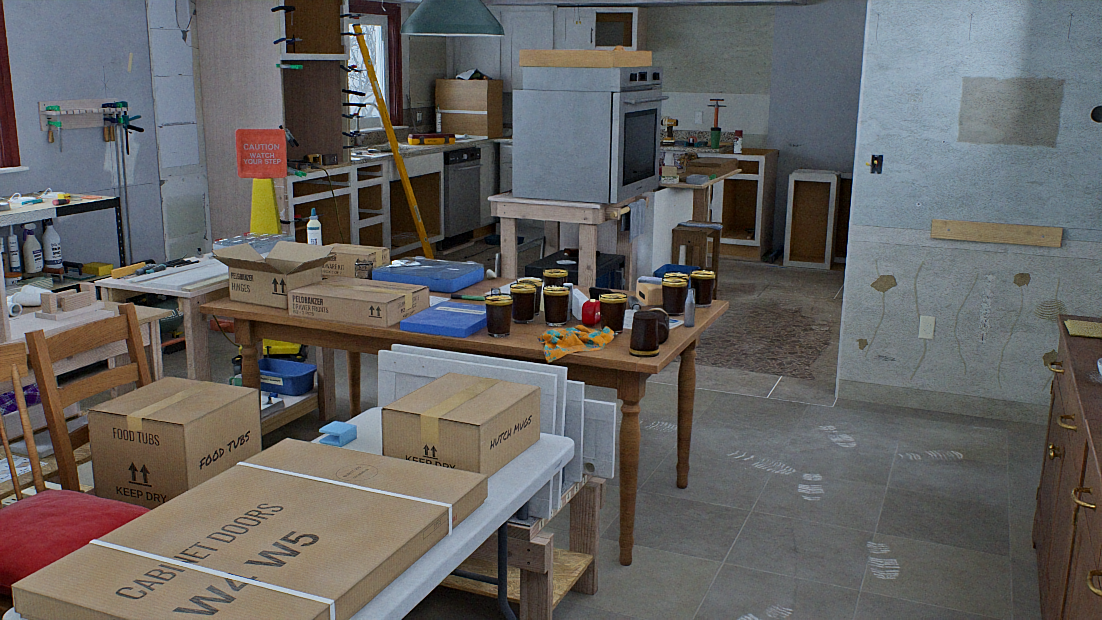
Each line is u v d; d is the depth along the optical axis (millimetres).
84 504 2554
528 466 2435
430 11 3556
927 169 4853
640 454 4473
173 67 6544
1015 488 4167
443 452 2355
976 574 3466
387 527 1969
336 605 1714
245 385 3963
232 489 2132
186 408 2822
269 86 6573
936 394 5060
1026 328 4832
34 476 2741
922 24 4727
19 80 5518
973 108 4719
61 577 1769
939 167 4830
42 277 5250
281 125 6597
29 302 3375
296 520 1996
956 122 4759
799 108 8897
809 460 4430
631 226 5704
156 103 6442
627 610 3213
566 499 3081
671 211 6559
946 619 3185
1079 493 2574
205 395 2929
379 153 7856
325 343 3798
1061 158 4621
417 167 8184
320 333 3797
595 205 5399
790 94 8902
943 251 4903
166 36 6461
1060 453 3077
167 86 6513
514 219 5667
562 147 5455
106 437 2803
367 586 1801
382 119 7749
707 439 4659
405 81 9147
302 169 6855
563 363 3428
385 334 3549
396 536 1934
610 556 3558
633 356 3267
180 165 6691
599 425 3143
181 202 6735
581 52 5317
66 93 5808
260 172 5401
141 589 1731
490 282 4302
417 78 9333
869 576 3443
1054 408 3480
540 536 2877
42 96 5663
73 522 2468
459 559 2042
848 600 3289
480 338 3452
